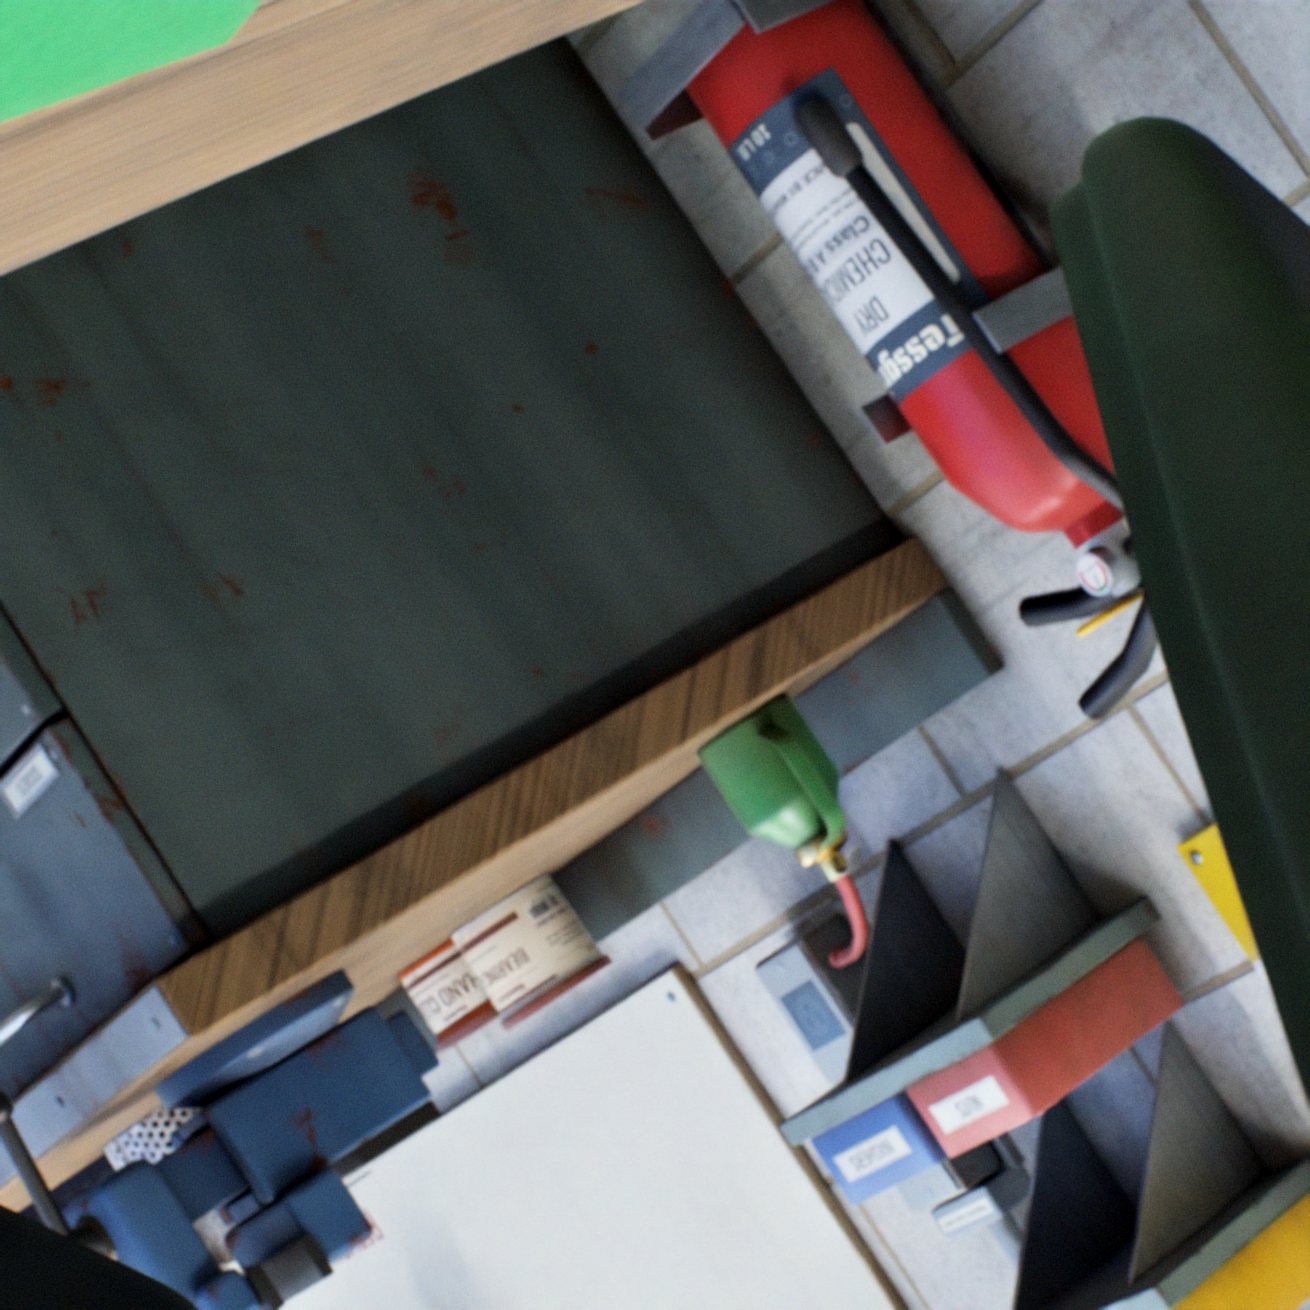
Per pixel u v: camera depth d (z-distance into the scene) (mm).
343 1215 2310
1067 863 2609
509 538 2425
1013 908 2569
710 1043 2996
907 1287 2968
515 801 2325
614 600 2447
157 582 2283
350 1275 3616
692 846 2886
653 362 2541
